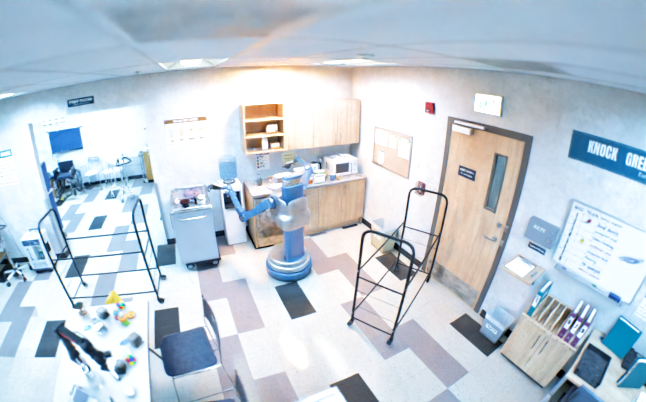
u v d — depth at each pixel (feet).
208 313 6.938
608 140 4.413
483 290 8.633
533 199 6.781
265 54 6.703
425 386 6.393
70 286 9.788
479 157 8.563
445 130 9.878
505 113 7.377
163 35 2.860
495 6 1.428
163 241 14.161
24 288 8.856
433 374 6.749
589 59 2.182
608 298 4.125
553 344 4.996
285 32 3.302
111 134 21.537
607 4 0.755
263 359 7.752
